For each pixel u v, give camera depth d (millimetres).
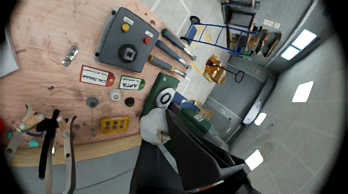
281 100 1527
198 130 251
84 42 126
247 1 1022
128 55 164
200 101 4231
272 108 1894
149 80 345
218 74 2645
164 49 281
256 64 3190
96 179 171
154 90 358
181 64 425
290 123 831
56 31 64
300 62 874
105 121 283
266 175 679
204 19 1325
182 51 376
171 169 84
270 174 615
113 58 150
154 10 754
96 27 127
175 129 59
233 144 3395
